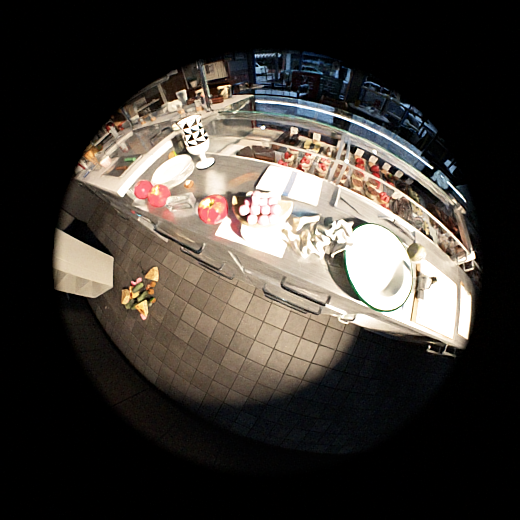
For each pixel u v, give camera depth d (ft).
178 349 3.105
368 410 2.386
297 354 3.104
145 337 3.151
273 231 1.011
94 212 5.012
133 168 1.205
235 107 1.965
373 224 1.036
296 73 4.650
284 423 2.459
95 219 4.792
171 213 1.244
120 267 3.842
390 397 2.430
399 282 0.913
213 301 3.527
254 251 1.099
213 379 2.889
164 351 3.062
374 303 0.843
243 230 1.015
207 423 2.402
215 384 2.842
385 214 1.208
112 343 2.950
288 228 1.157
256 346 3.185
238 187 1.315
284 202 0.976
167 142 1.351
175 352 3.073
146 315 3.325
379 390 2.579
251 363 3.048
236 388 2.825
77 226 4.748
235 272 2.452
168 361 2.976
